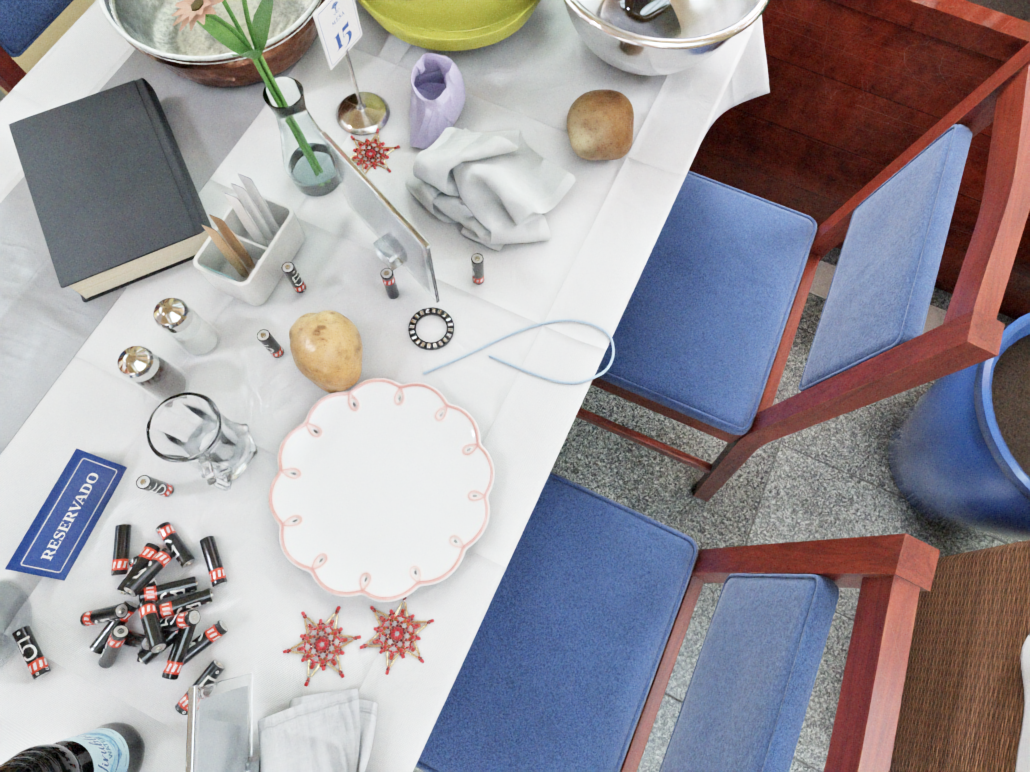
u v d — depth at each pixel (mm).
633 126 775
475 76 854
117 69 843
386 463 671
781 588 675
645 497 1427
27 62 1604
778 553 721
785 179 1527
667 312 1045
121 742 555
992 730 899
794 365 1540
